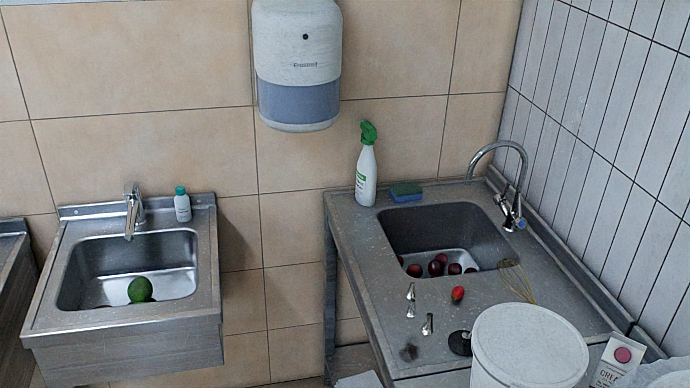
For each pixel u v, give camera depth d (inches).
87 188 62.76
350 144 67.78
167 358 53.52
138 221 62.96
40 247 65.29
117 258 63.08
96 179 62.44
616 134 49.95
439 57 64.37
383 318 51.33
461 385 44.70
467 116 69.55
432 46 63.44
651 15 44.30
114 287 62.69
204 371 82.60
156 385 81.87
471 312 52.40
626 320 49.31
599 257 53.96
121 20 54.19
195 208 66.39
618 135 49.70
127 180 63.41
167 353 53.18
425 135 69.60
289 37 51.25
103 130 59.64
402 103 66.45
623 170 49.48
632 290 49.66
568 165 57.72
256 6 53.67
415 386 44.48
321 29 51.59
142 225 63.20
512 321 40.50
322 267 77.12
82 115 58.24
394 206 67.93
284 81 53.63
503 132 70.66
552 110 59.55
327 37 52.44
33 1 51.43
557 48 57.52
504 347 38.28
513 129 68.11
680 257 43.75
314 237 74.03
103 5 53.07
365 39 61.16
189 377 82.55
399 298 53.75
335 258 73.93
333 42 53.33
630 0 46.44
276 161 66.65
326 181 69.80
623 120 48.86
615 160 50.42
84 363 51.45
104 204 63.59
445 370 46.10
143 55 56.49
